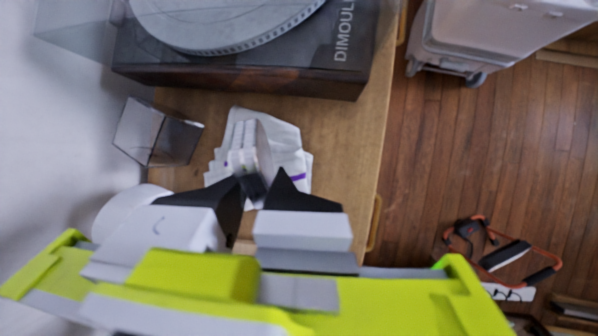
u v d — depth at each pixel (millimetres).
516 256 521
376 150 227
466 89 705
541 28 362
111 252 56
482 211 717
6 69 148
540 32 373
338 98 202
